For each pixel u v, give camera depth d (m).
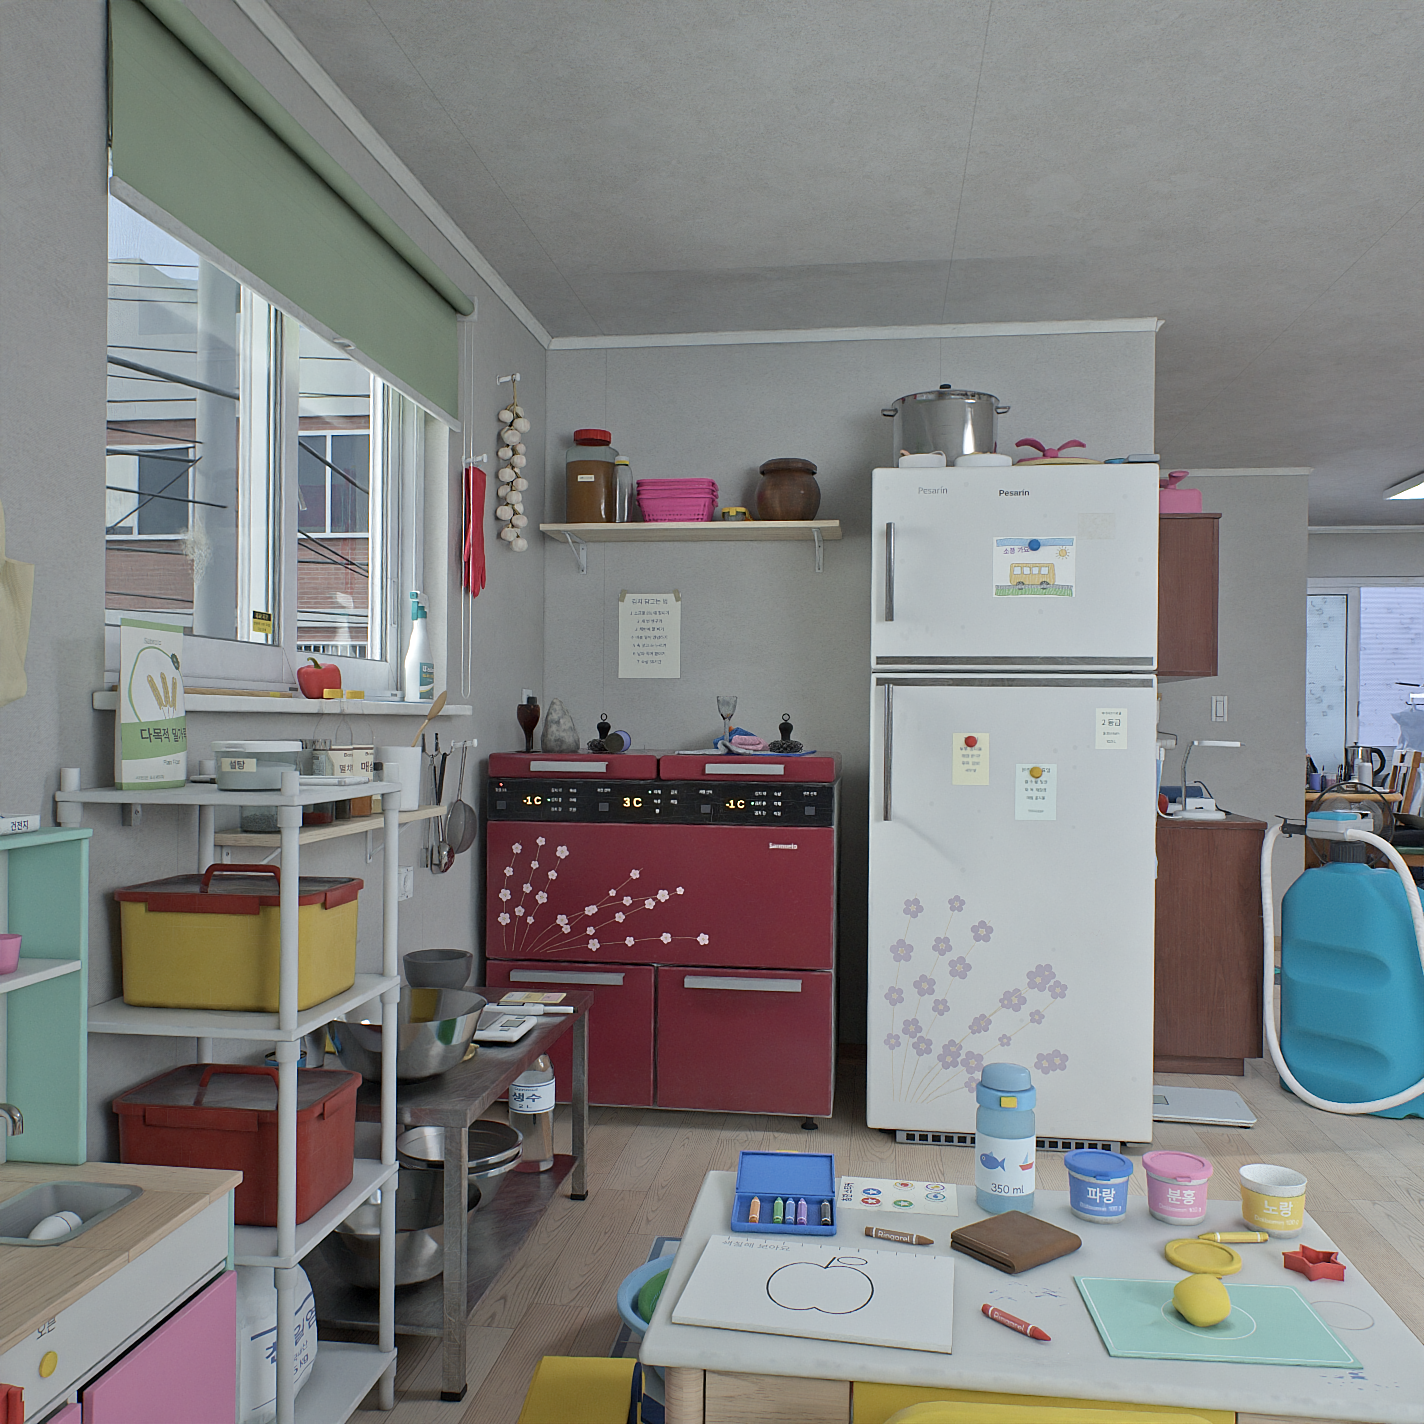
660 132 2.613
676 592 3.989
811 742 3.932
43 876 1.529
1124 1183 1.427
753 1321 1.169
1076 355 3.822
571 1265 2.448
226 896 1.677
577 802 3.286
